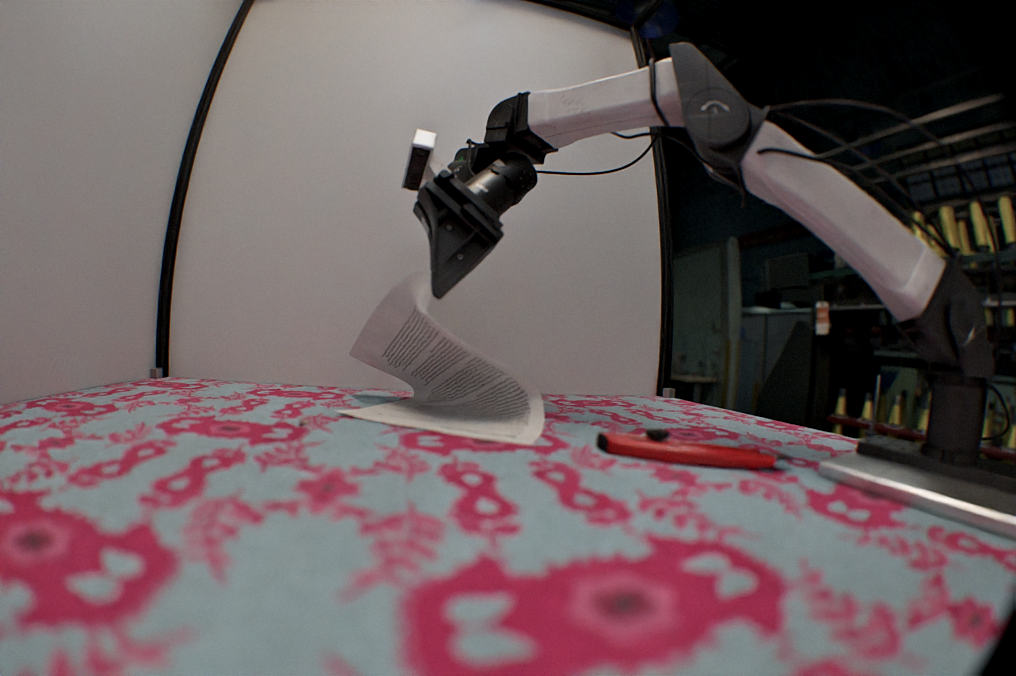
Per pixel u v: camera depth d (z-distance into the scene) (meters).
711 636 0.076
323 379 0.616
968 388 0.083
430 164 0.399
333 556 0.128
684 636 0.079
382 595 0.108
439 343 0.416
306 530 0.146
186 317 0.573
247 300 0.590
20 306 0.225
